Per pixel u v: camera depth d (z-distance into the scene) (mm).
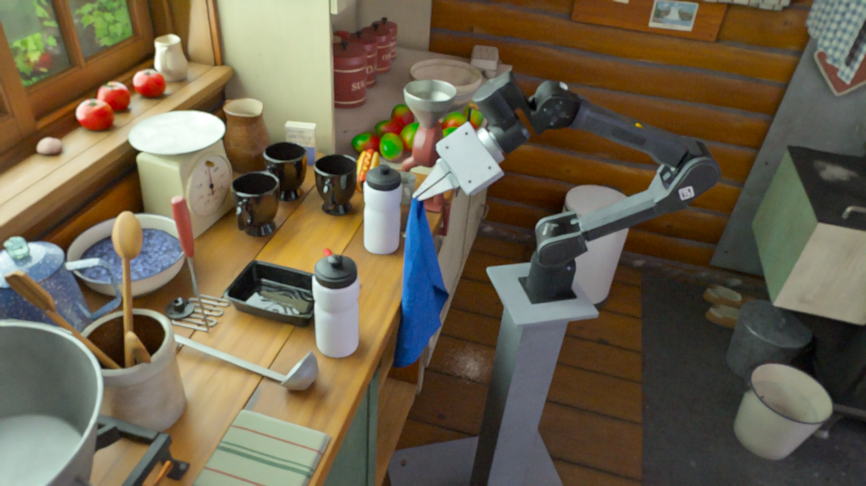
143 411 883
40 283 918
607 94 2371
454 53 2432
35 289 802
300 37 1476
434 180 1081
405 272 1165
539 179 2663
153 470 880
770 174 2338
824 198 1799
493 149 1038
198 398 984
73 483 667
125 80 1437
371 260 1289
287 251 1294
